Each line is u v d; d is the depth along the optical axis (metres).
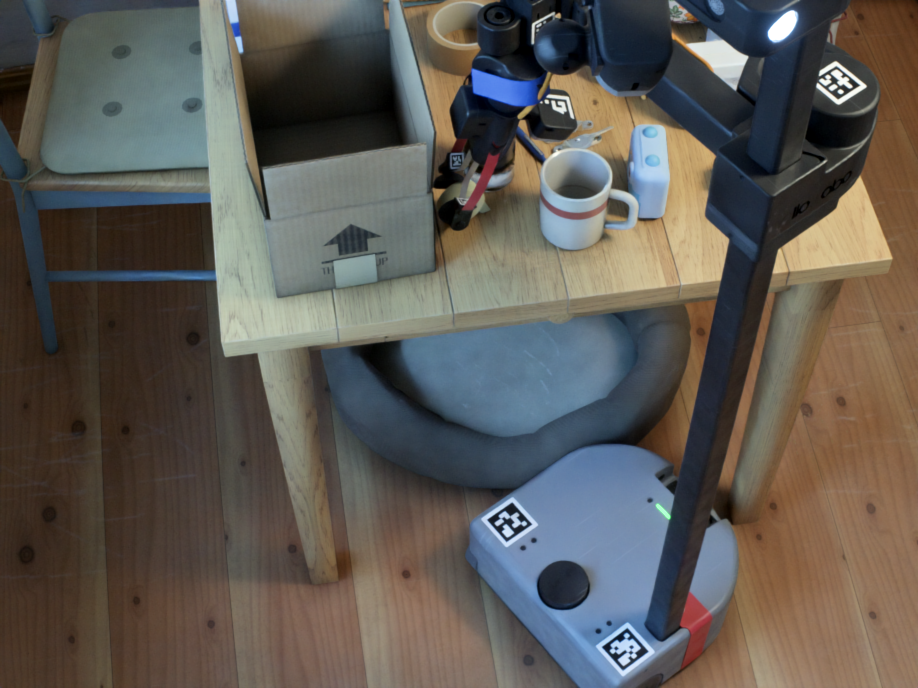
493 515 2.314
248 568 2.447
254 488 2.528
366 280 1.823
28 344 2.694
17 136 2.973
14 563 2.453
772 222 1.388
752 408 2.254
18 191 2.330
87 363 2.669
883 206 2.843
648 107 1.984
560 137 1.709
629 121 1.970
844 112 1.377
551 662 2.350
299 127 1.966
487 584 2.391
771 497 2.504
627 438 2.451
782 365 2.086
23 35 2.939
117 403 2.623
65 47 2.430
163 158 2.294
